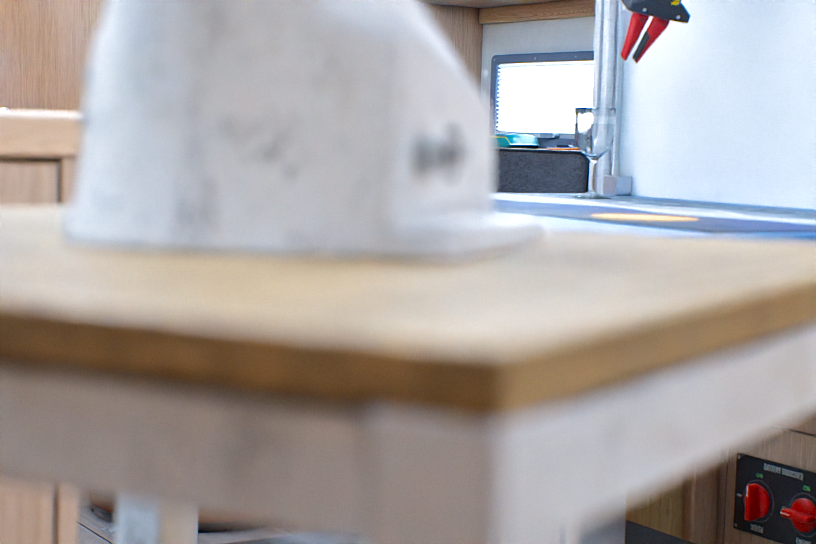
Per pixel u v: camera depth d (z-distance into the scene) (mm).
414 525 347
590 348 372
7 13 4547
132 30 585
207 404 375
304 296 430
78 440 396
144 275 476
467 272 521
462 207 669
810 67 2527
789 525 2950
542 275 518
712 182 2725
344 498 358
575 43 4422
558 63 4449
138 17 583
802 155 2546
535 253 616
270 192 567
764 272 558
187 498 380
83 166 617
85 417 394
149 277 470
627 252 637
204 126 568
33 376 402
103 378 392
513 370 336
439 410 342
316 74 572
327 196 572
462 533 341
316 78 572
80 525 3616
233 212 564
